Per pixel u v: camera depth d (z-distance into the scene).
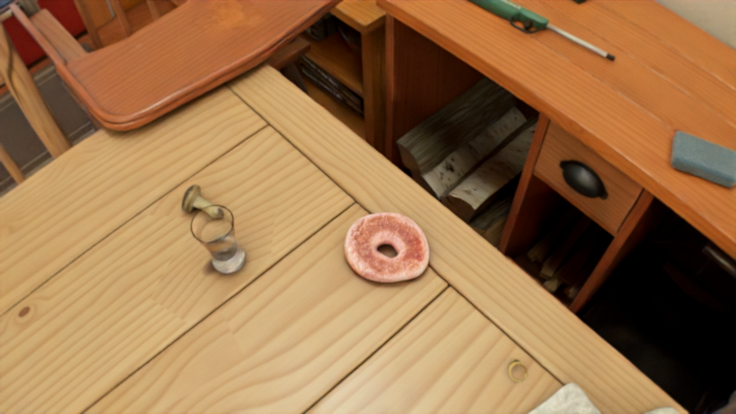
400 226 0.651
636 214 0.886
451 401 0.564
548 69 0.919
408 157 1.401
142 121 0.755
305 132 0.767
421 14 1.002
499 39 0.962
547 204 1.309
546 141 0.955
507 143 1.464
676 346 1.235
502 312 0.618
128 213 0.699
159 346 0.600
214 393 0.571
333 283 0.642
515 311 0.618
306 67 1.740
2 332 0.605
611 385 0.565
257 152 0.750
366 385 0.575
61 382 0.573
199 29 0.857
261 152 0.749
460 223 0.683
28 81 0.830
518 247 1.372
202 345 0.601
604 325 1.241
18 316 0.617
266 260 0.659
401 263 0.629
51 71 1.987
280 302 0.629
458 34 0.970
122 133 0.776
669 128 0.849
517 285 0.635
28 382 0.571
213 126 0.778
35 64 2.025
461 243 0.668
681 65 0.932
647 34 0.979
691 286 1.370
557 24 0.988
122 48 0.841
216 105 0.800
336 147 0.751
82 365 0.585
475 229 1.304
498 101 1.490
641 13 1.016
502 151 1.409
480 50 0.945
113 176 0.733
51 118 0.900
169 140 0.766
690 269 1.361
